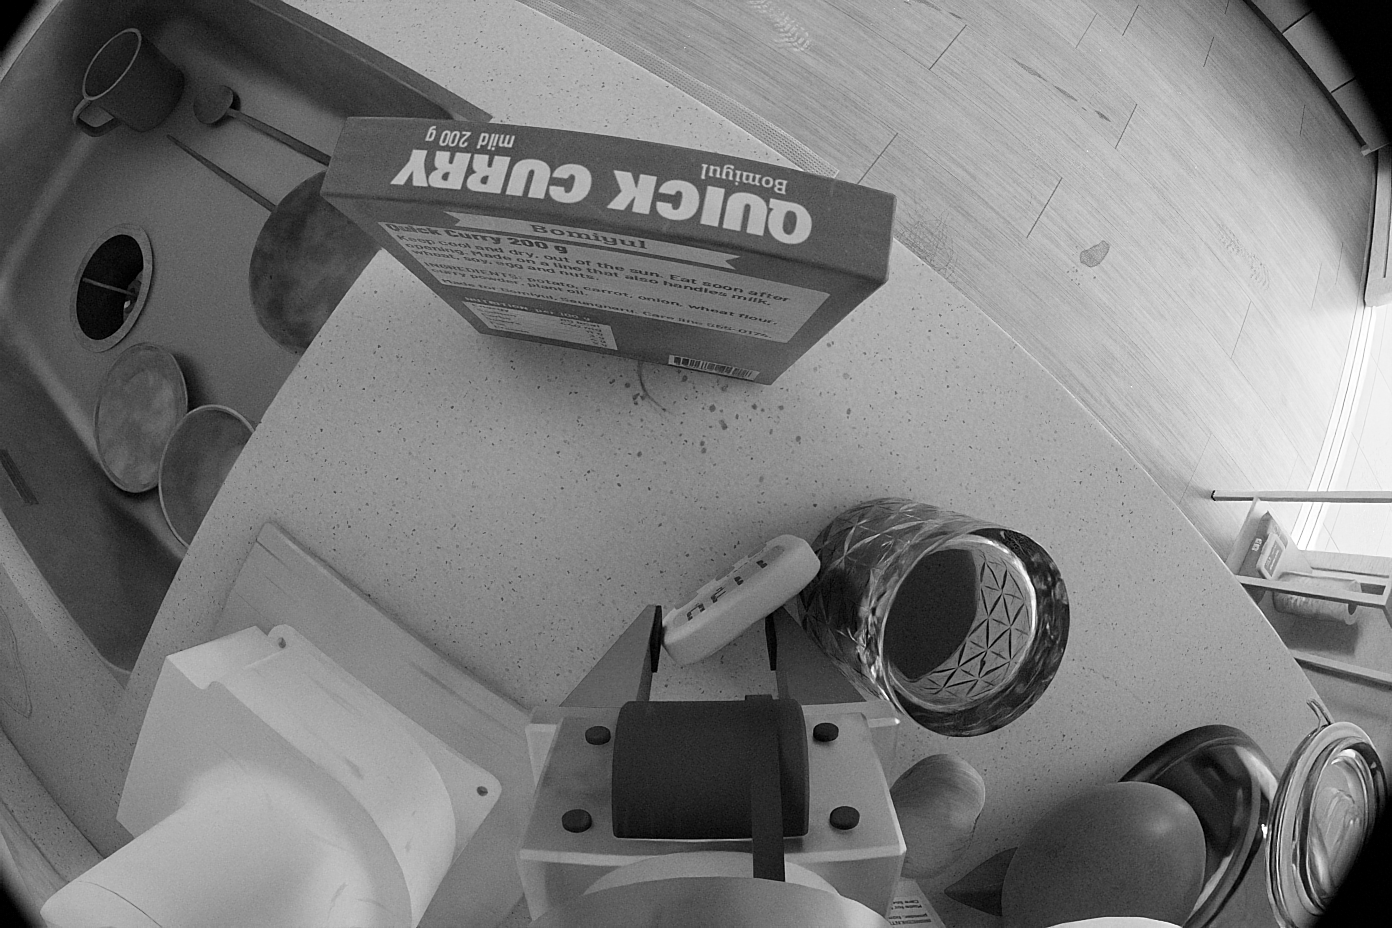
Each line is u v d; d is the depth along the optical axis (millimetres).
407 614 304
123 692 325
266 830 191
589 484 307
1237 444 1203
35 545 344
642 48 1187
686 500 307
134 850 145
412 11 310
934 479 310
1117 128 1213
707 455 308
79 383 498
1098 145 1210
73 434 483
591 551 306
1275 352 1211
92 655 324
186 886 140
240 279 504
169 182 504
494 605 305
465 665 304
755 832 115
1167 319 1204
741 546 307
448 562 305
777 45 1199
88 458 481
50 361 497
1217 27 1235
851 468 309
